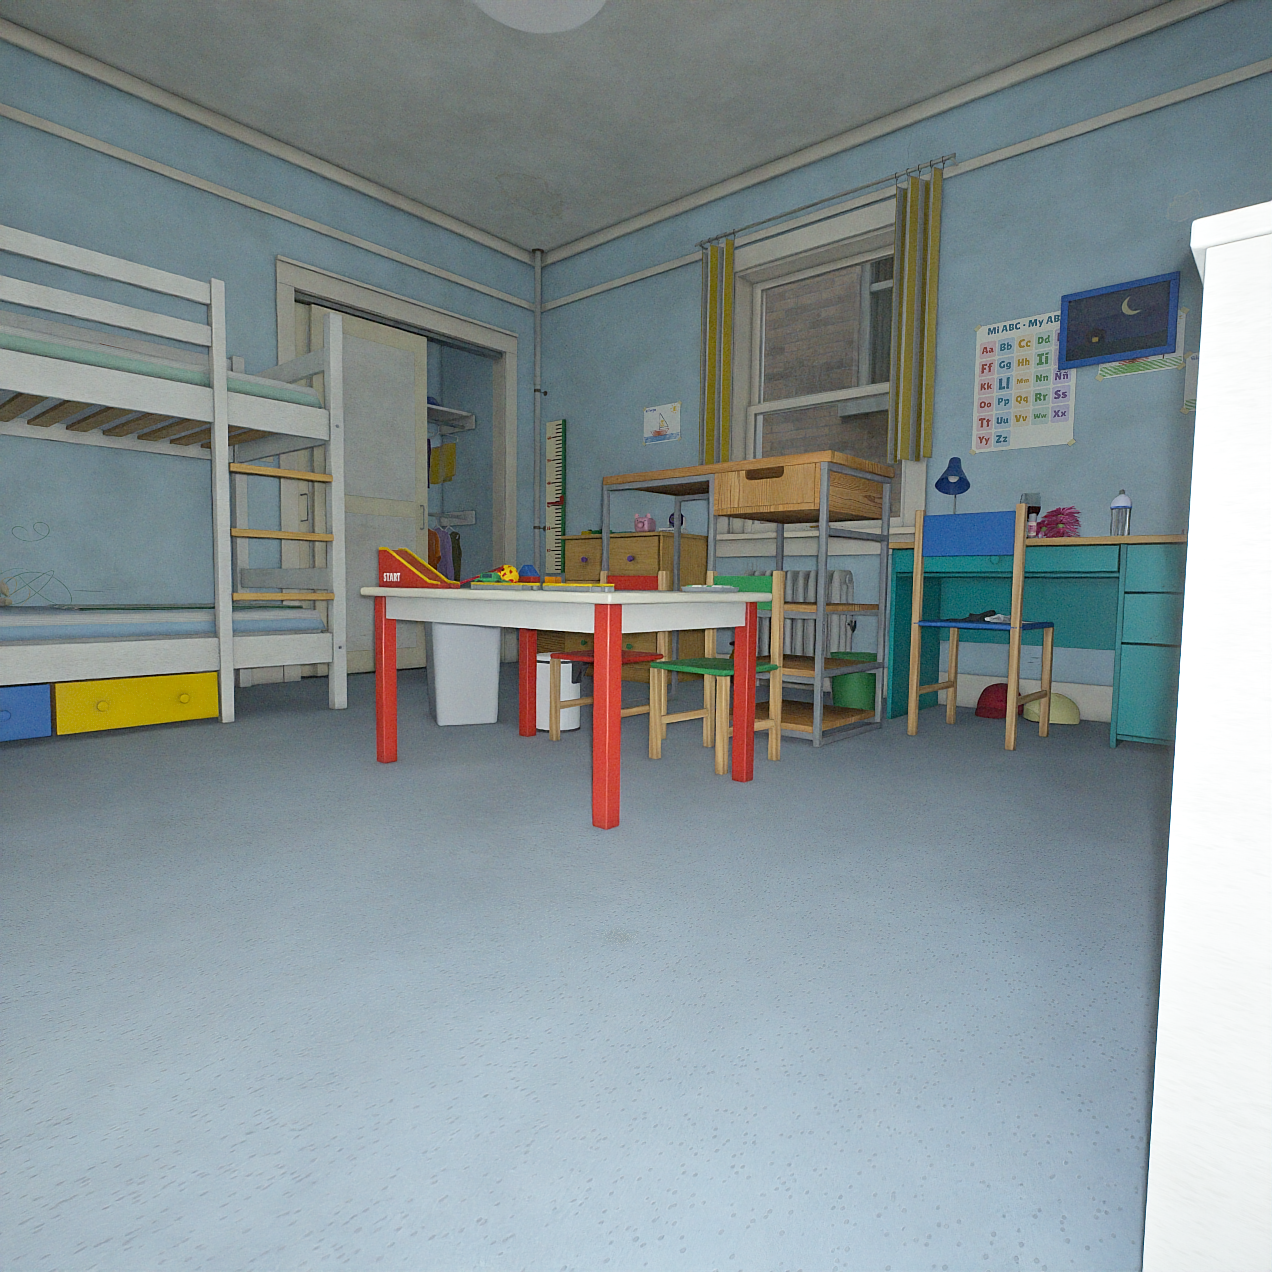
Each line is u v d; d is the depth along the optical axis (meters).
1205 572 0.485
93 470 3.373
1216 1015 0.491
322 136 3.824
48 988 1.003
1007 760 2.412
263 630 3.016
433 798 1.907
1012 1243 0.631
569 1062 0.862
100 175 3.333
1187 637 0.493
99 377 2.527
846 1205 0.668
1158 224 2.952
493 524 5.189
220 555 2.828
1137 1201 0.676
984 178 3.352
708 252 4.142
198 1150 0.722
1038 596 3.227
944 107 3.421
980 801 1.942
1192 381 2.903
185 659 2.769
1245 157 2.775
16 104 3.108
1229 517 0.476
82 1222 0.640
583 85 3.408
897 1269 0.605
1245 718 0.475
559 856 1.513
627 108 3.568
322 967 1.067
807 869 1.460
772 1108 0.790
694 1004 0.985
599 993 1.008
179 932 1.167
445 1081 0.826
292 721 2.922
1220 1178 0.494
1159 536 2.480
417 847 1.554
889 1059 0.875
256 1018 0.941
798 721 2.697
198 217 3.631
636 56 3.216
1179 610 2.471
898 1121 0.773
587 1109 0.785
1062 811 1.864
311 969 1.061
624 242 4.713
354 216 4.213
